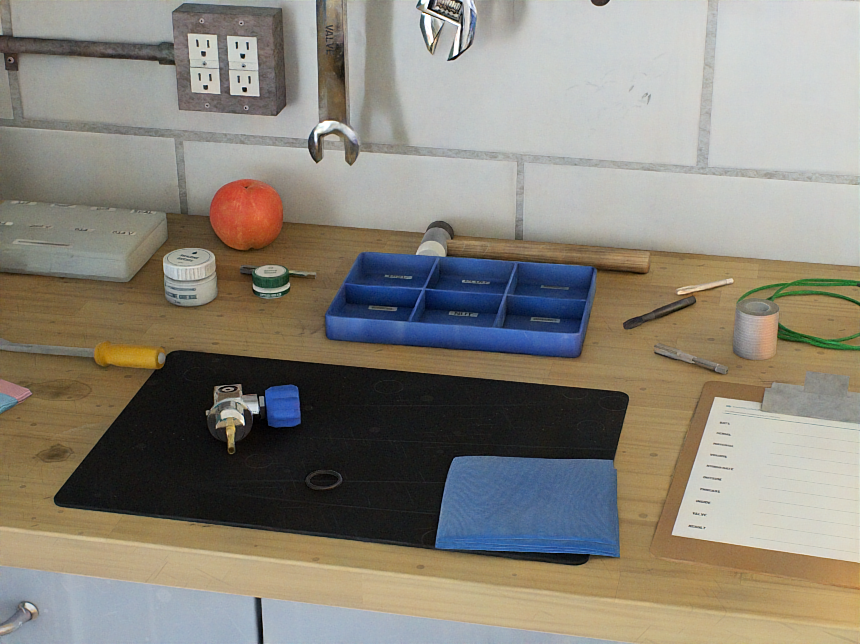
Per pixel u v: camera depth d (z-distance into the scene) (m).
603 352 1.738
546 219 1.990
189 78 1.968
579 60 1.902
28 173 2.112
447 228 1.964
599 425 1.594
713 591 1.359
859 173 1.887
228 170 2.051
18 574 1.527
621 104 1.913
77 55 2.011
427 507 1.467
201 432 1.588
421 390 1.659
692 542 1.417
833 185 1.900
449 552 1.412
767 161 1.904
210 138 2.041
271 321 1.810
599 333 1.778
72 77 2.045
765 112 1.881
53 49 2.010
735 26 1.849
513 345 1.730
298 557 1.407
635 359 1.724
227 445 1.506
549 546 1.402
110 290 1.884
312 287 1.887
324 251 1.976
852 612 1.332
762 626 1.331
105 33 2.012
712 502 1.472
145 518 1.463
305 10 1.948
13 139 2.097
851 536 1.422
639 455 1.552
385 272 1.907
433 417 1.610
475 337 1.734
